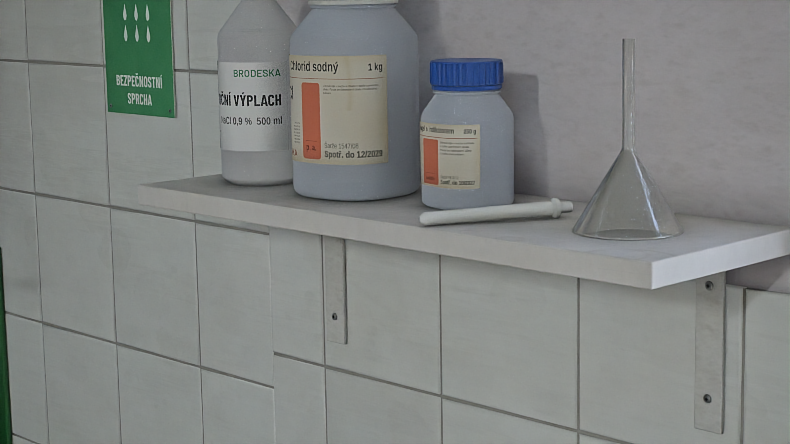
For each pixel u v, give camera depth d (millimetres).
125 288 1692
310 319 1473
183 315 1620
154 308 1657
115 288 1706
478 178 1163
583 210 1167
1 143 1844
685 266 987
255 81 1311
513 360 1290
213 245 1568
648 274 965
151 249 1647
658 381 1184
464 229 1093
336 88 1213
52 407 1835
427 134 1178
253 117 1316
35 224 1812
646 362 1190
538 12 1234
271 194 1279
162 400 1668
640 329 1190
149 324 1667
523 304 1274
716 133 1128
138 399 1701
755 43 1095
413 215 1158
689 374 1162
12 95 1812
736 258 1027
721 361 1133
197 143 1566
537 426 1280
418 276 1359
